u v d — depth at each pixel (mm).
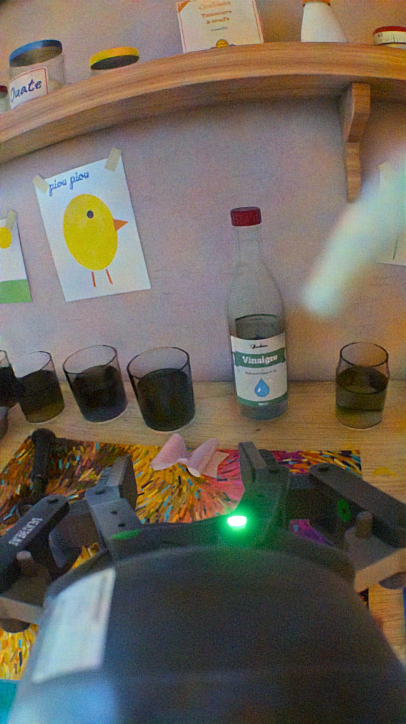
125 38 367
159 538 111
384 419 482
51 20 350
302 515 143
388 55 211
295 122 404
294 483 147
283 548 99
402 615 253
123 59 343
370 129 386
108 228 524
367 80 245
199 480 439
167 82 265
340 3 290
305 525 363
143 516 401
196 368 618
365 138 394
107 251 543
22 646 257
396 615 255
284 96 361
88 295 587
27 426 572
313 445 464
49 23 353
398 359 540
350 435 468
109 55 300
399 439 445
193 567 56
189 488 430
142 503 417
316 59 231
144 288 563
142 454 489
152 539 96
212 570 55
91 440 527
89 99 281
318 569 62
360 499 116
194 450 485
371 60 219
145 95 281
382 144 392
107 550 105
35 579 98
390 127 377
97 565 97
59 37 369
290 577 56
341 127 381
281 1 307
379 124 379
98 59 303
